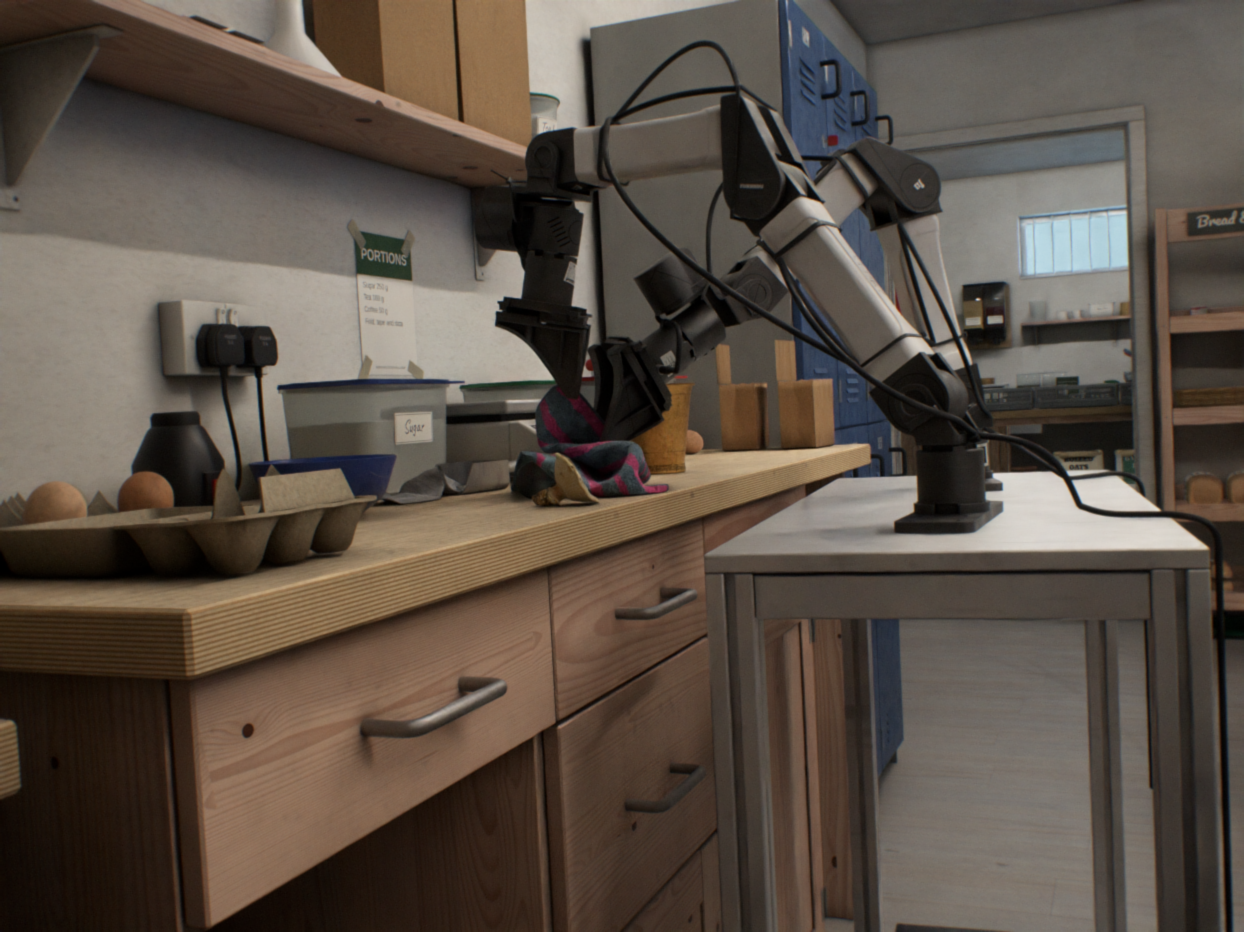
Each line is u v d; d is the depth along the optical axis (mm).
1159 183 4928
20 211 1246
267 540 777
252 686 723
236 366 1483
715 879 1479
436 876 1146
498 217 1361
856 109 2927
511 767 1107
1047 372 8727
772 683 1747
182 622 642
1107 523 1072
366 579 789
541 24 2373
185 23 1205
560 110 2441
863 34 5174
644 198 2510
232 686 707
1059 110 5055
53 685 715
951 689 4050
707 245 1499
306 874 1204
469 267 2087
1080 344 8630
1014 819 2807
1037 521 1116
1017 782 3067
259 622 693
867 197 1470
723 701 1005
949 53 5209
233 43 1269
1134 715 3622
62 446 1286
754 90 2407
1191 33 4850
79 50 1179
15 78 1213
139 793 694
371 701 833
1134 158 4944
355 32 1618
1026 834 2709
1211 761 899
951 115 5222
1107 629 1689
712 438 2486
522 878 1110
